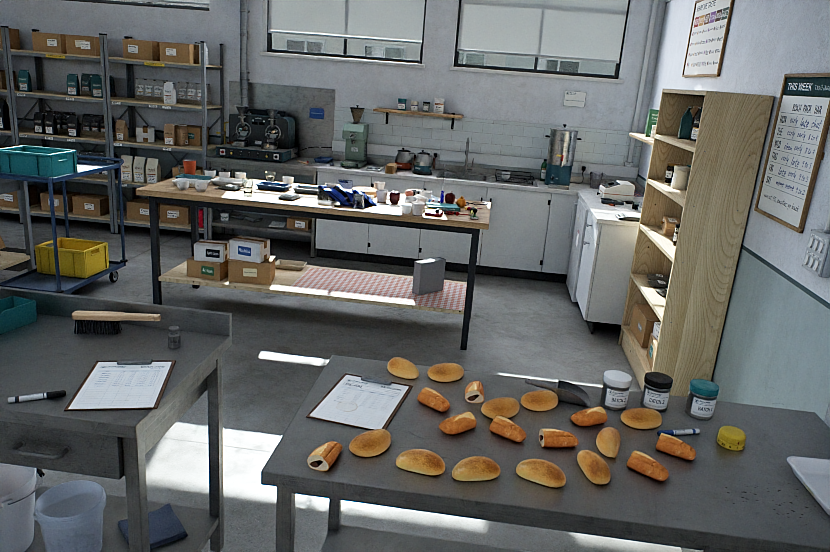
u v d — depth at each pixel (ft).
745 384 11.315
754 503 5.379
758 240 11.415
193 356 6.918
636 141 21.147
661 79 19.531
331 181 20.699
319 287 15.712
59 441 5.792
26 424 5.782
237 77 22.095
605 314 16.617
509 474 5.511
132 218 22.625
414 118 21.759
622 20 20.477
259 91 22.113
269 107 22.222
